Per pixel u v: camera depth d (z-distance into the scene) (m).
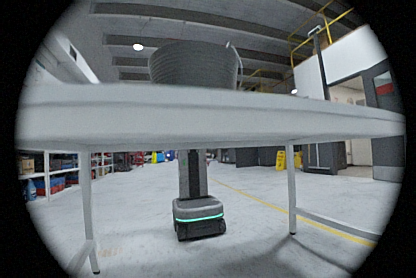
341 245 0.977
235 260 0.972
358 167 4.470
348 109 0.349
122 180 4.549
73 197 2.583
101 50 6.640
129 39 6.972
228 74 0.523
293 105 0.296
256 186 3.097
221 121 0.261
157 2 5.377
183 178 1.520
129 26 6.407
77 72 4.083
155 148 0.969
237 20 6.432
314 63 3.972
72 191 3.019
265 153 6.616
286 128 0.299
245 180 3.791
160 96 0.226
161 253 1.073
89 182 0.852
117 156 9.739
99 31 6.171
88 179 0.846
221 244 1.174
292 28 6.938
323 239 1.096
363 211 1.451
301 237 1.170
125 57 8.627
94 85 0.201
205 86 0.484
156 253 1.072
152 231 1.416
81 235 1.276
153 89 0.224
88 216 0.828
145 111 0.228
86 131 0.203
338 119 0.349
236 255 1.025
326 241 1.063
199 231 1.245
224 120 0.263
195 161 1.564
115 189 3.301
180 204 1.374
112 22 6.038
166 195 2.724
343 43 3.178
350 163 4.921
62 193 2.643
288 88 11.209
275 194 2.458
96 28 5.797
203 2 5.540
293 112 0.308
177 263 0.962
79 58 3.838
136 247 1.144
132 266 0.919
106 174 5.415
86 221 0.822
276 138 1.050
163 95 0.227
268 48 8.543
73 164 3.247
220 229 1.308
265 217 1.624
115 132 0.214
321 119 0.331
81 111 0.203
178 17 5.747
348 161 4.902
